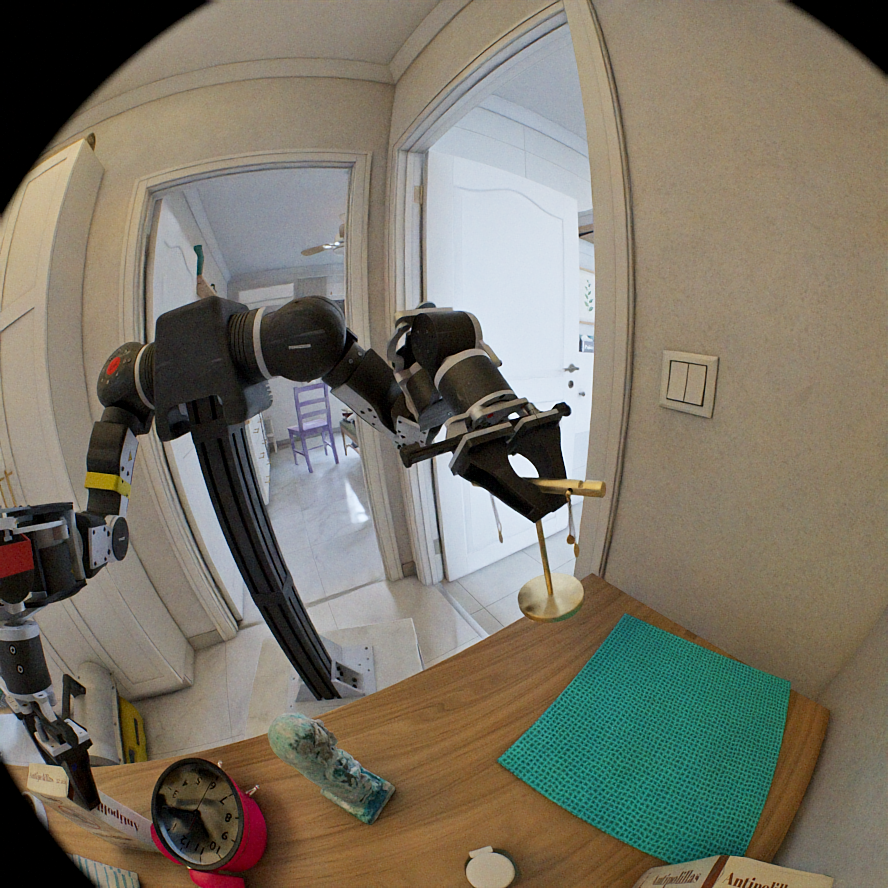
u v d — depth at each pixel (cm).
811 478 27.5
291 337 29.3
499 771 22.4
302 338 29.9
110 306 44.2
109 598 52.2
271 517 225.5
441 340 26.8
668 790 18.1
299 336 29.6
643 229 34.7
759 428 32.1
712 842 11.7
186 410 28.4
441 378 26.5
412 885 11.3
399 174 83.5
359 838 14.7
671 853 12.1
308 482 291.6
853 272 15.1
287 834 12.8
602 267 41.6
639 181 31.1
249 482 37.8
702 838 12.5
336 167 79.3
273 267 313.9
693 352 36.5
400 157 79.8
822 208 14.2
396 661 68.3
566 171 137.6
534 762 22.9
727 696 25.9
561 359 162.3
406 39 36.5
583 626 39.4
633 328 42.3
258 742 20.9
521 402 26.2
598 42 16.1
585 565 63.3
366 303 111.0
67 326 28.1
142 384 23.0
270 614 44.4
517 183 108.0
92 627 45.8
